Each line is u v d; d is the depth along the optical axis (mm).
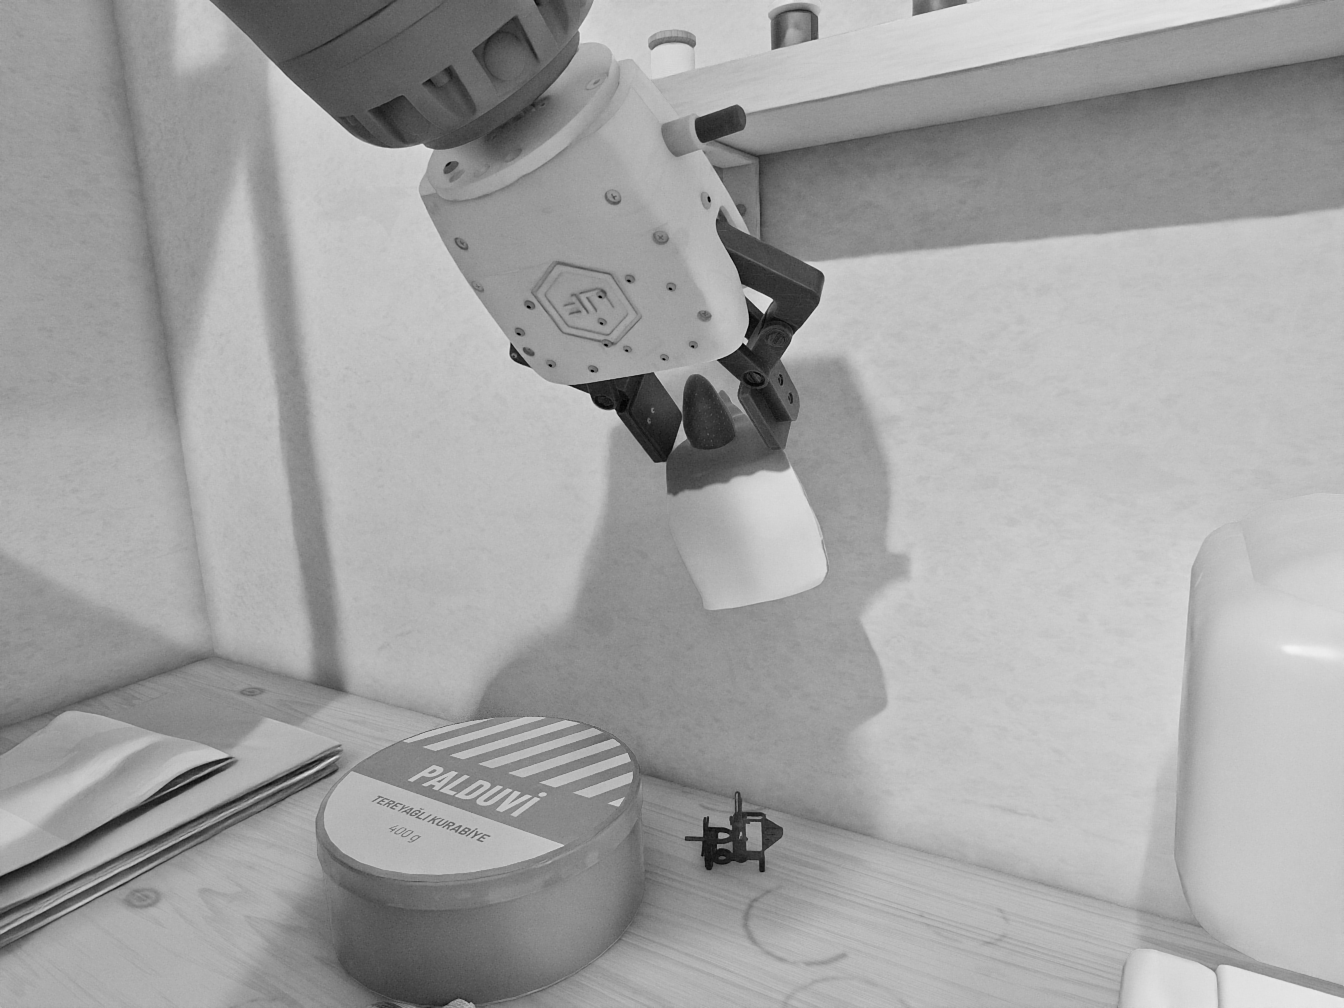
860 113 426
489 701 739
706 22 518
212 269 832
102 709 823
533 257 295
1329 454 398
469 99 234
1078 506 459
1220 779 186
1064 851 499
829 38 391
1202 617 201
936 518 501
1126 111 414
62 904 518
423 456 724
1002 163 447
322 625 848
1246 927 187
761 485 381
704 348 313
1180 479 432
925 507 504
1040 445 464
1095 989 421
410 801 484
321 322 761
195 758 615
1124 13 330
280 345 799
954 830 533
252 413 843
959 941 459
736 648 593
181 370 895
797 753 583
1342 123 373
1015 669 494
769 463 379
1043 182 439
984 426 477
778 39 437
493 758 531
